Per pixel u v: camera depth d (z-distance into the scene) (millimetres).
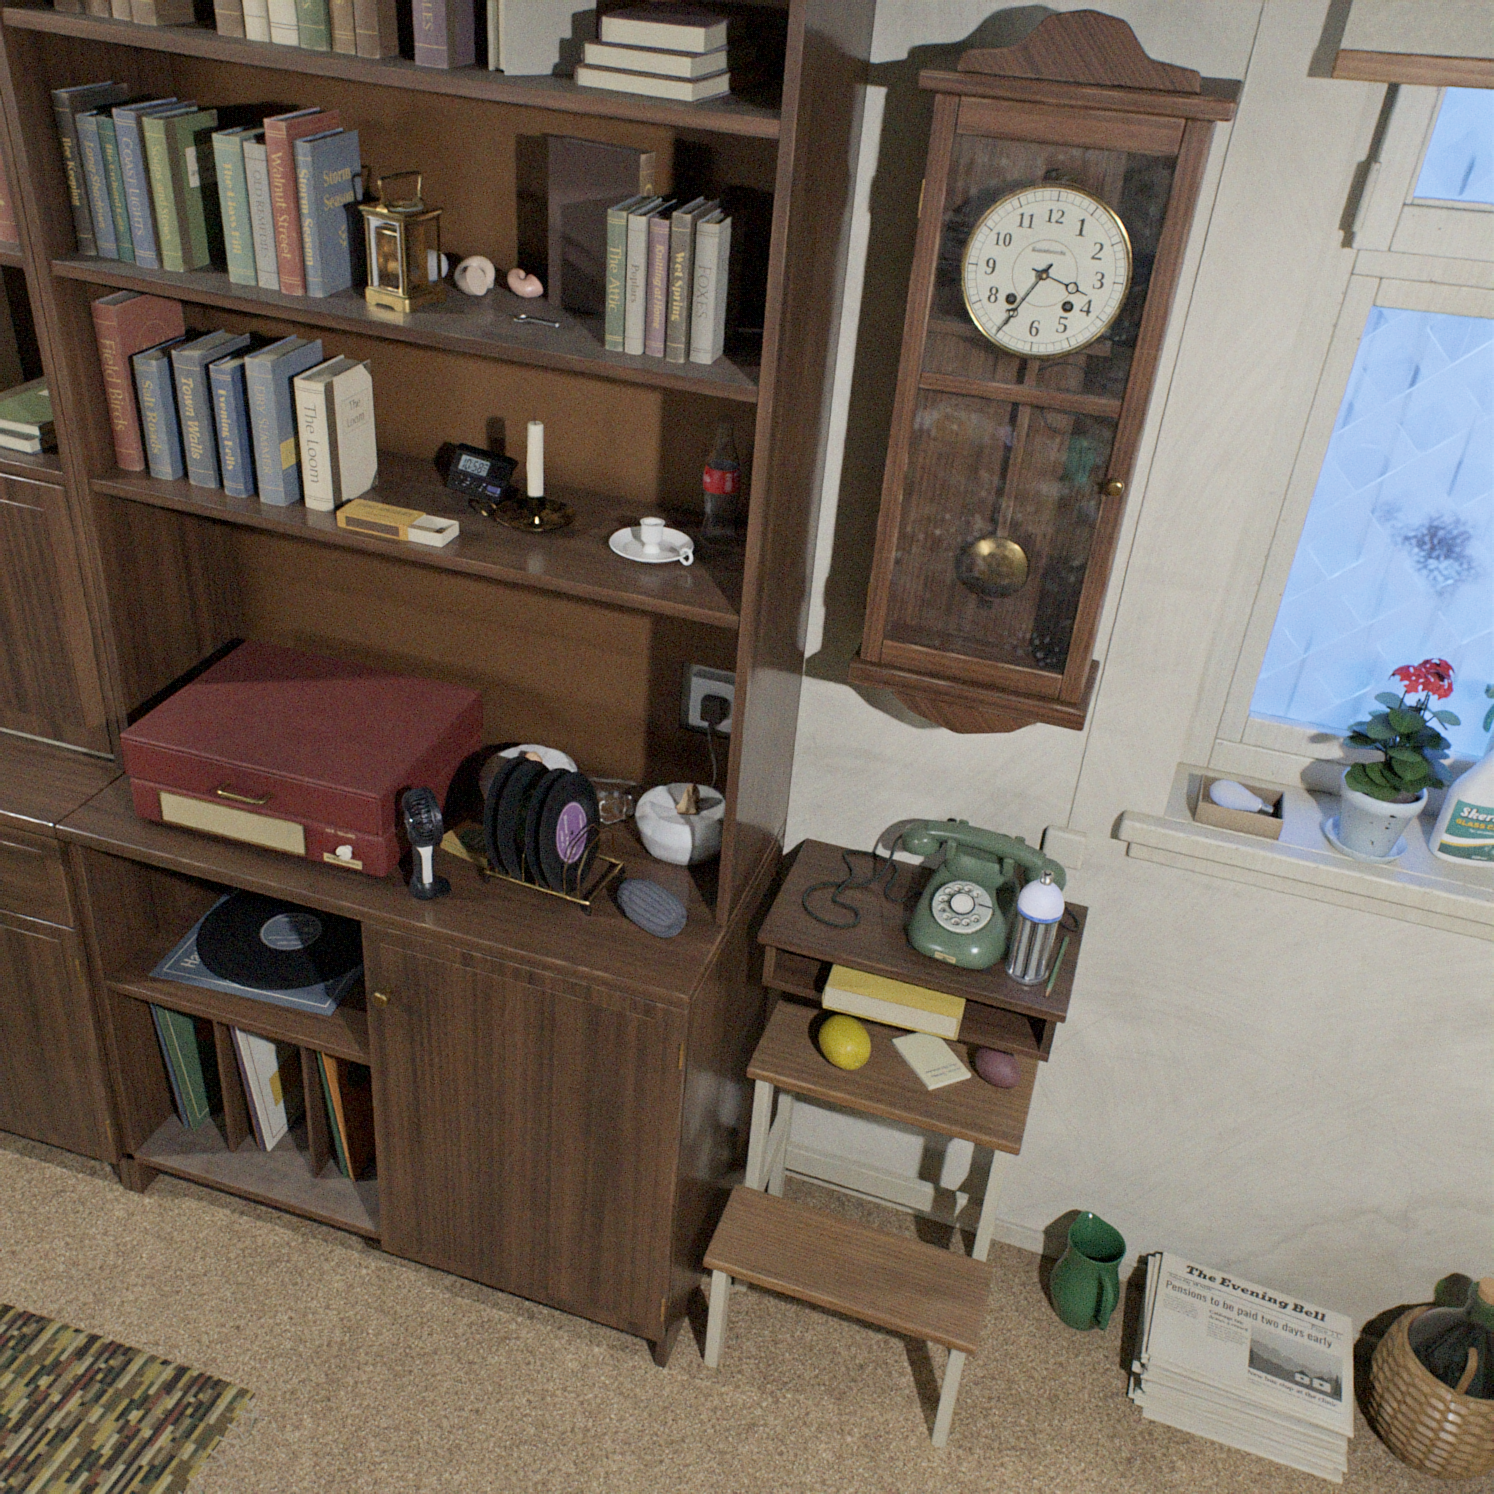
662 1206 2207
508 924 2097
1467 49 1590
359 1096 2561
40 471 2134
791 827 2409
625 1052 2079
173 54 2096
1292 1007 2266
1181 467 1938
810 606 2206
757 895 2287
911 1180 2583
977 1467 2310
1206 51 1715
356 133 1914
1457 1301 2426
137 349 2093
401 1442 2287
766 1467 2286
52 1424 2285
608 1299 2347
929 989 2185
